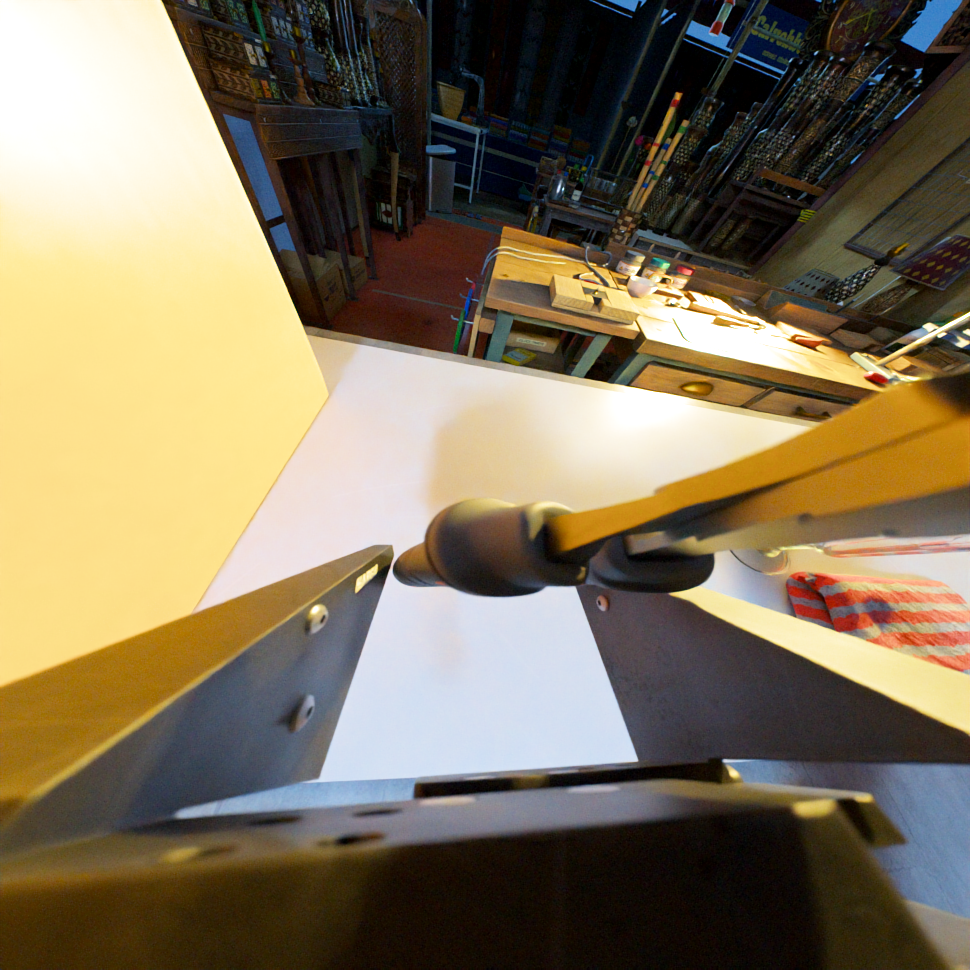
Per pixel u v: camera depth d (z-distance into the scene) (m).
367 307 1.939
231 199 0.159
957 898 0.179
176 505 0.158
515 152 4.959
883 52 1.385
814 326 0.964
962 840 0.197
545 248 0.921
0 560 0.097
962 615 0.290
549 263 0.831
